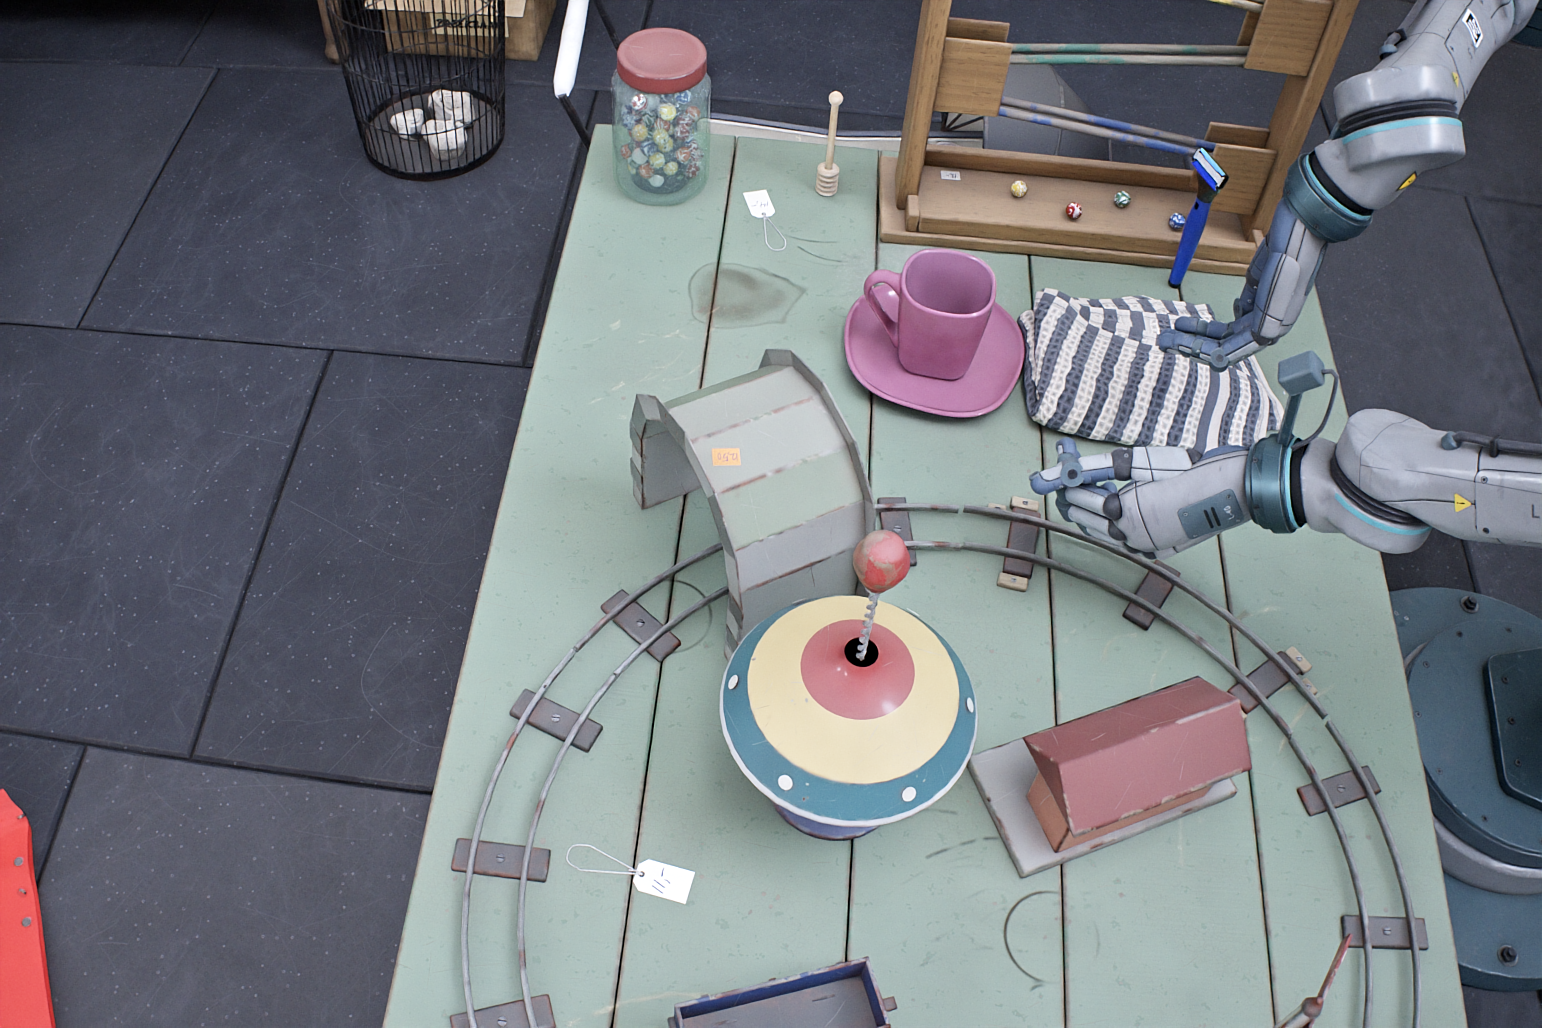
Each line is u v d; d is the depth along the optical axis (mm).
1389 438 817
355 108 2326
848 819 796
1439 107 801
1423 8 919
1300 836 906
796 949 849
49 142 2255
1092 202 1275
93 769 1558
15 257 2078
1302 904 876
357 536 1781
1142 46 1130
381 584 1739
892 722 794
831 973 784
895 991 834
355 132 2286
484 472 1855
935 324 1078
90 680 1631
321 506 1808
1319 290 2161
